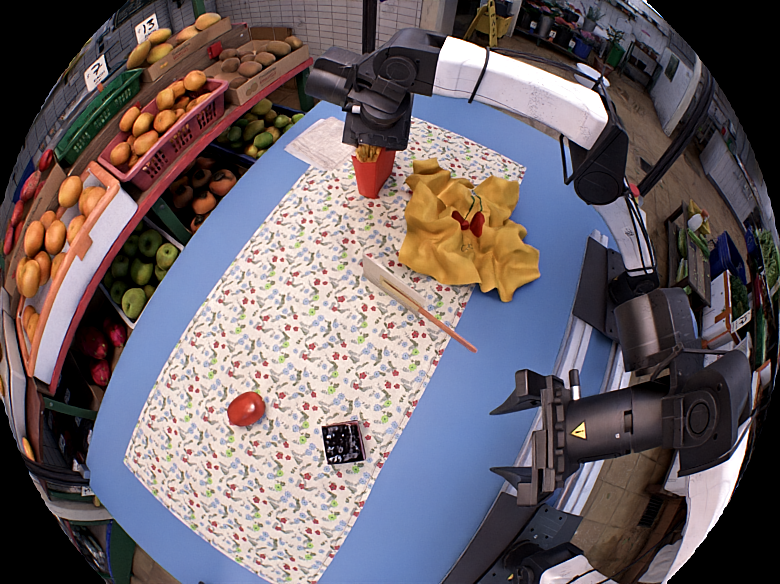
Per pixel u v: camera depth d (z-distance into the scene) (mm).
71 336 435
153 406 479
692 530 60
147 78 515
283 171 667
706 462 84
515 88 251
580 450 197
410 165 682
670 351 149
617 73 2618
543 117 270
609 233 658
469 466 480
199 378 507
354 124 419
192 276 573
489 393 524
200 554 382
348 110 404
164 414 477
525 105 265
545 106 256
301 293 570
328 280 580
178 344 525
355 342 545
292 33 1416
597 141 252
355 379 524
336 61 281
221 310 552
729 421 73
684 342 150
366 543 427
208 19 524
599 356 552
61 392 609
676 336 151
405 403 514
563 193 688
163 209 608
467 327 563
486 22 2093
